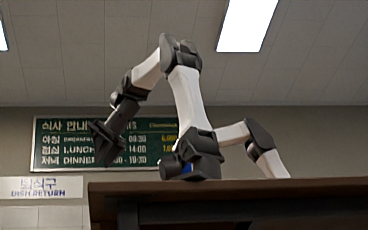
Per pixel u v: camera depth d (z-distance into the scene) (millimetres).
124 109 1654
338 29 4032
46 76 4292
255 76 4495
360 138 4781
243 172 4501
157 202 1175
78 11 3677
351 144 4741
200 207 1180
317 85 4676
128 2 3637
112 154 1686
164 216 1161
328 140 4736
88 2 3609
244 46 4094
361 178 1195
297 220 1349
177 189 1138
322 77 4574
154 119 4642
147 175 4398
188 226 1271
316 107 4891
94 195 1126
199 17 3818
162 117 4659
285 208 1199
